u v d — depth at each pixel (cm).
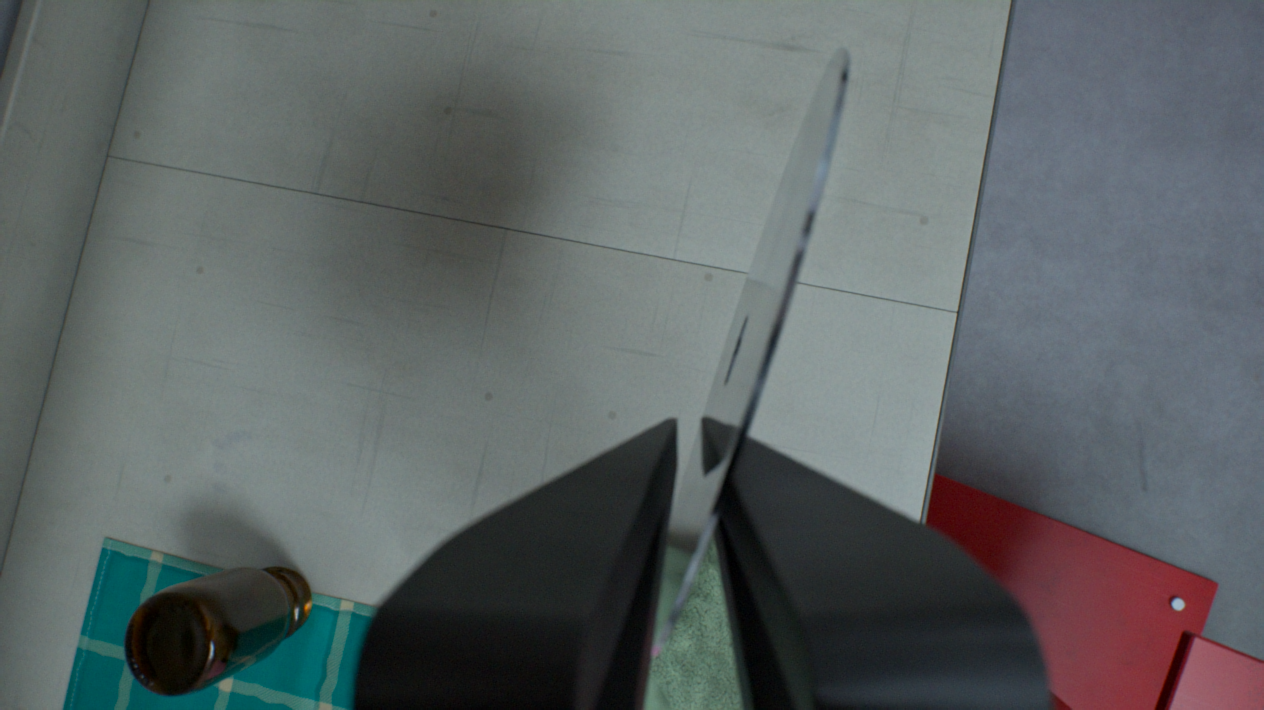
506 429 44.2
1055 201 130.2
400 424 44.9
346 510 44.7
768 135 44.3
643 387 43.7
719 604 38.9
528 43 46.3
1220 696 42.2
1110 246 128.6
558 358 44.3
